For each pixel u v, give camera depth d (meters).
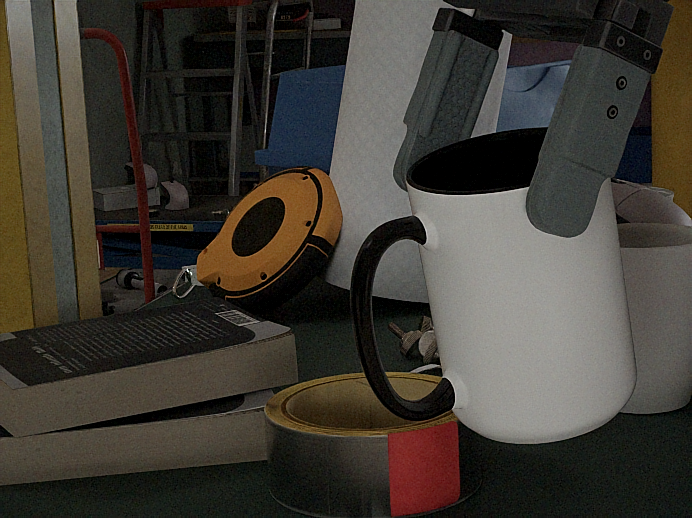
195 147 6.092
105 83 5.293
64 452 0.781
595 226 0.602
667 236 0.883
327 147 2.786
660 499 0.717
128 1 5.465
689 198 3.457
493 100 1.109
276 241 1.112
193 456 0.793
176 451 0.791
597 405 0.620
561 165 0.570
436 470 0.708
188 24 6.005
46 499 0.756
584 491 0.732
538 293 0.598
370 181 1.099
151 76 5.485
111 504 0.745
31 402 0.757
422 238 0.607
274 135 2.886
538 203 0.570
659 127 3.457
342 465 0.701
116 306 3.917
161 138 5.448
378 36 1.087
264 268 1.105
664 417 0.841
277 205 1.139
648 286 0.818
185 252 4.719
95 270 1.318
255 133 5.658
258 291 1.105
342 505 0.706
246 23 5.449
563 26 0.612
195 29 6.075
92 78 5.195
